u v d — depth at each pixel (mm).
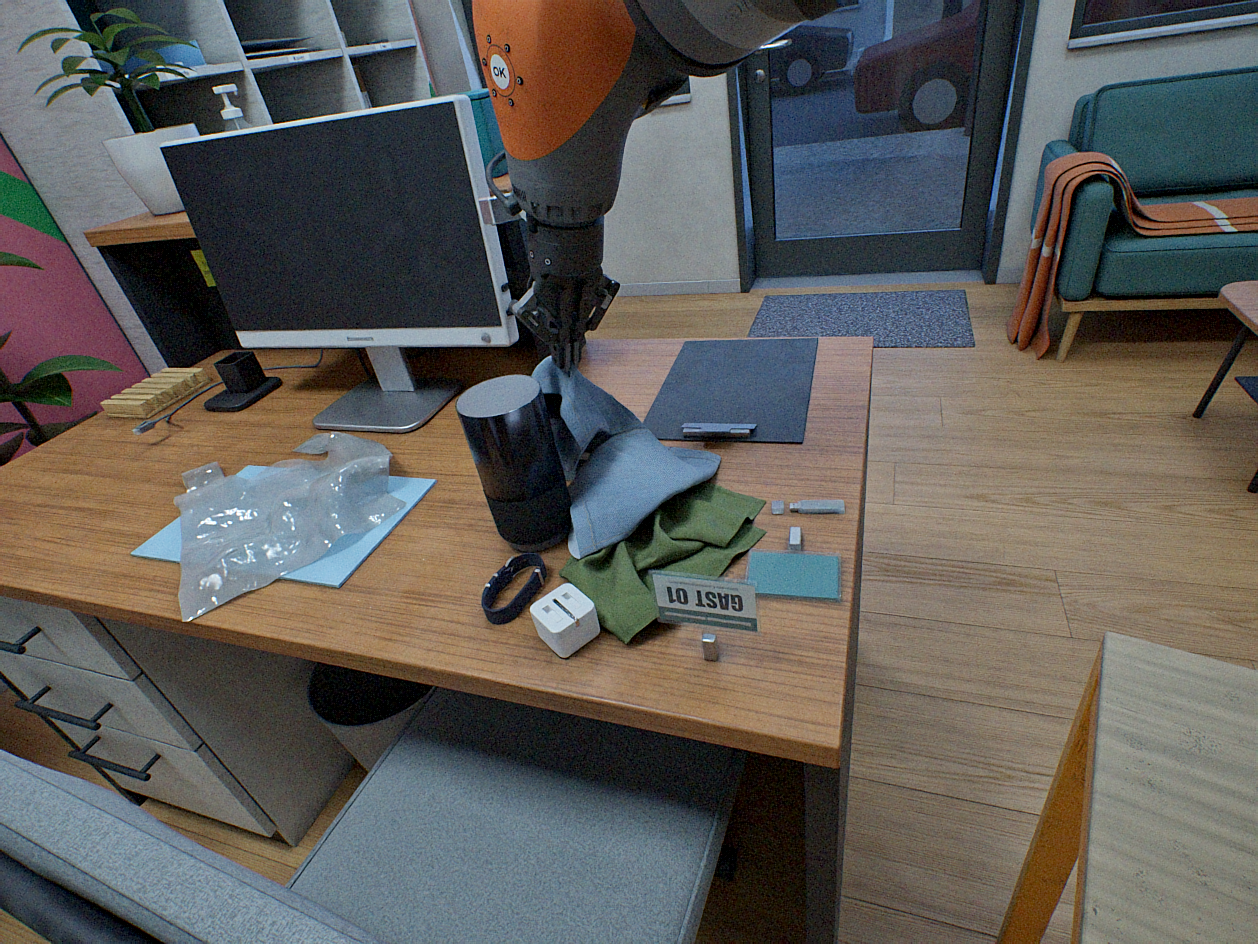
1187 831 427
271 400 1235
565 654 608
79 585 831
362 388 1185
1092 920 395
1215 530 1586
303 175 946
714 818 756
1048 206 2204
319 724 1316
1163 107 2251
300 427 1117
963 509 1784
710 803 768
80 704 1123
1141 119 2280
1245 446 1820
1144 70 2424
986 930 1001
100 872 344
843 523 708
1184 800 442
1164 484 1744
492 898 706
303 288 1046
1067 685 1313
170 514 943
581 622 604
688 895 694
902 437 2105
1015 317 2465
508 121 539
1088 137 2368
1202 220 2085
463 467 926
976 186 2959
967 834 1116
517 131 539
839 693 539
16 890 361
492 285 931
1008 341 2523
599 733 861
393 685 1423
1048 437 1989
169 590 794
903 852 1108
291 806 1262
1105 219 2033
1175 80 2239
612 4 488
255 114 1909
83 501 1016
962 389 2288
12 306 1740
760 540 706
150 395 1264
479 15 502
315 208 967
